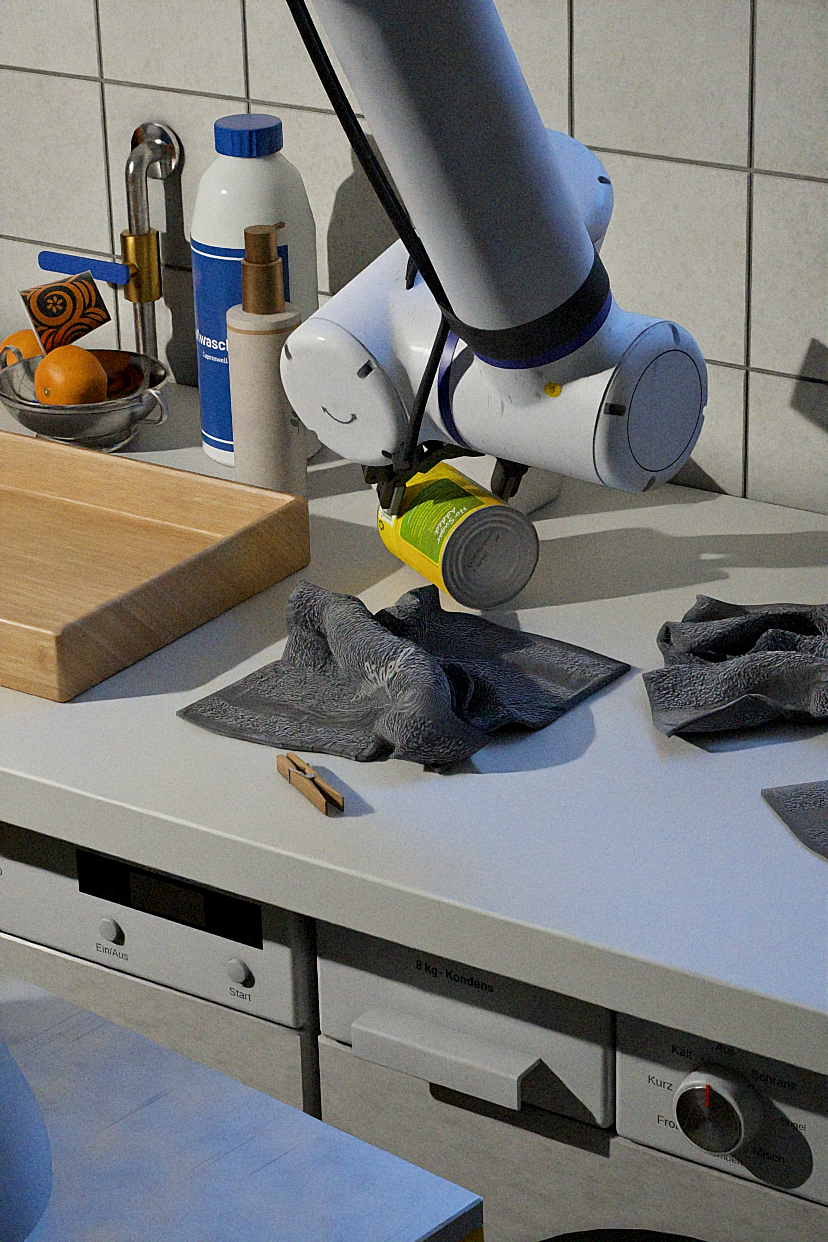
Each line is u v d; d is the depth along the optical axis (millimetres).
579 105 2239
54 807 1868
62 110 2523
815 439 2225
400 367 1770
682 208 2221
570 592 2115
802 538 2196
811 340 2198
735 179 2187
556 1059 1808
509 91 1582
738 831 1779
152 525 2231
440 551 2062
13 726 1938
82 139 2522
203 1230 1356
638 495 2284
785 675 1903
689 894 1710
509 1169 1867
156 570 2151
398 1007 1867
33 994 1552
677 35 2173
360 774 1861
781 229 2180
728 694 1918
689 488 2295
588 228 1839
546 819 1799
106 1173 1400
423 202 1617
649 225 2242
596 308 1683
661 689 1937
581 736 1902
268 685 1975
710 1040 1736
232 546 2086
